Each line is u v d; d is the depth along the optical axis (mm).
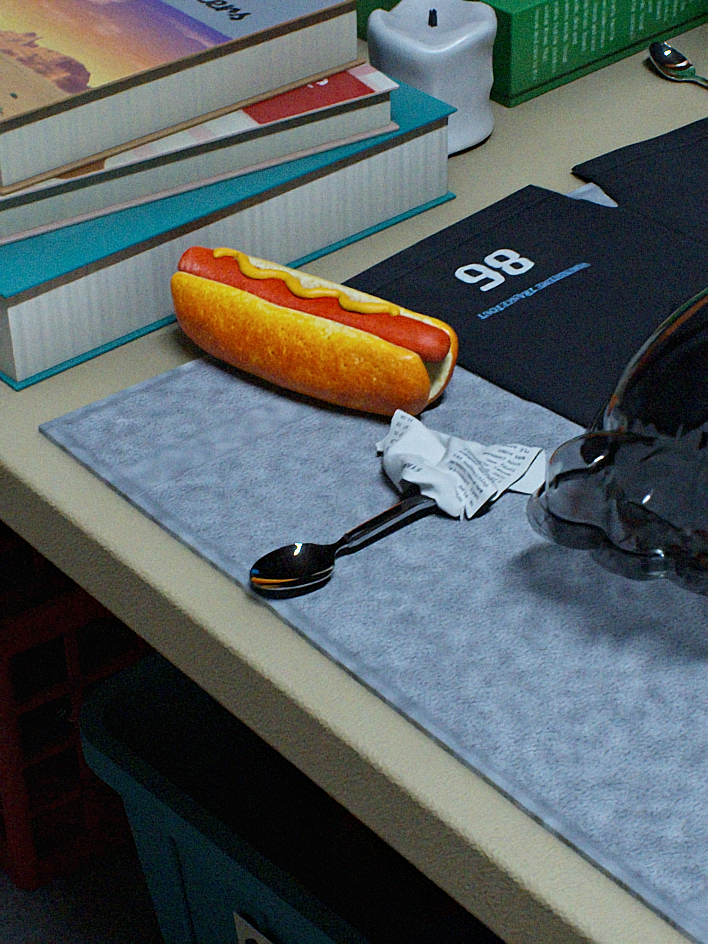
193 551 956
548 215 1181
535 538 955
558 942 794
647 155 1235
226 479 995
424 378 1003
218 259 1058
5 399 1058
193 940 1600
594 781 832
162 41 1102
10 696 1676
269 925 1477
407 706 868
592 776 834
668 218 1176
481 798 830
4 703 1678
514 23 1268
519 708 866
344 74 1159
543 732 854
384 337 1011
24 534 1030
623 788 828
